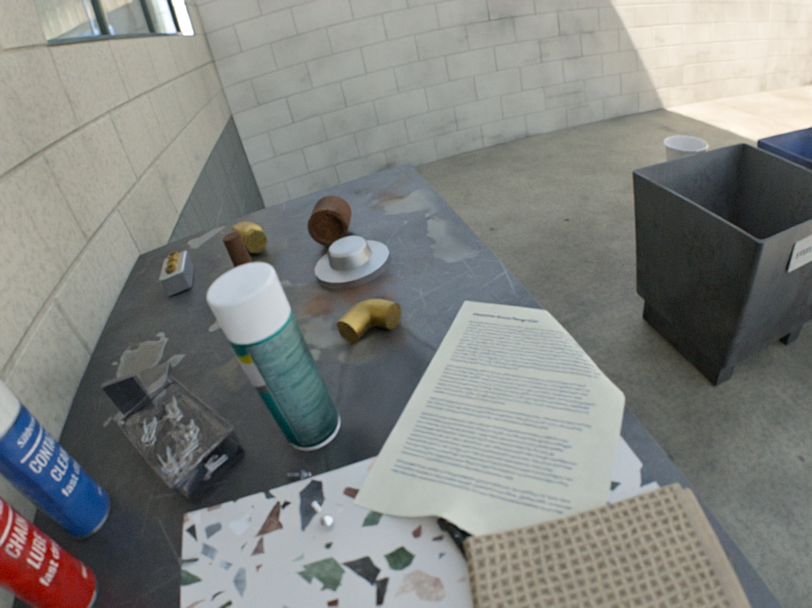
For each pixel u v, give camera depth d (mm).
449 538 346
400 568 332
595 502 344
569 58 3421
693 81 3819
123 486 440
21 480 324
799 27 3752
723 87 3941
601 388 437
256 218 982
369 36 2956
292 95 3034
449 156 3622
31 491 333
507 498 365
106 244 839
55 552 305
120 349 668
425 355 530
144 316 737
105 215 863
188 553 364
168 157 1391
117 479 449
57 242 656
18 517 282
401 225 806
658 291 1537
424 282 650
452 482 387
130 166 1056
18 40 586
